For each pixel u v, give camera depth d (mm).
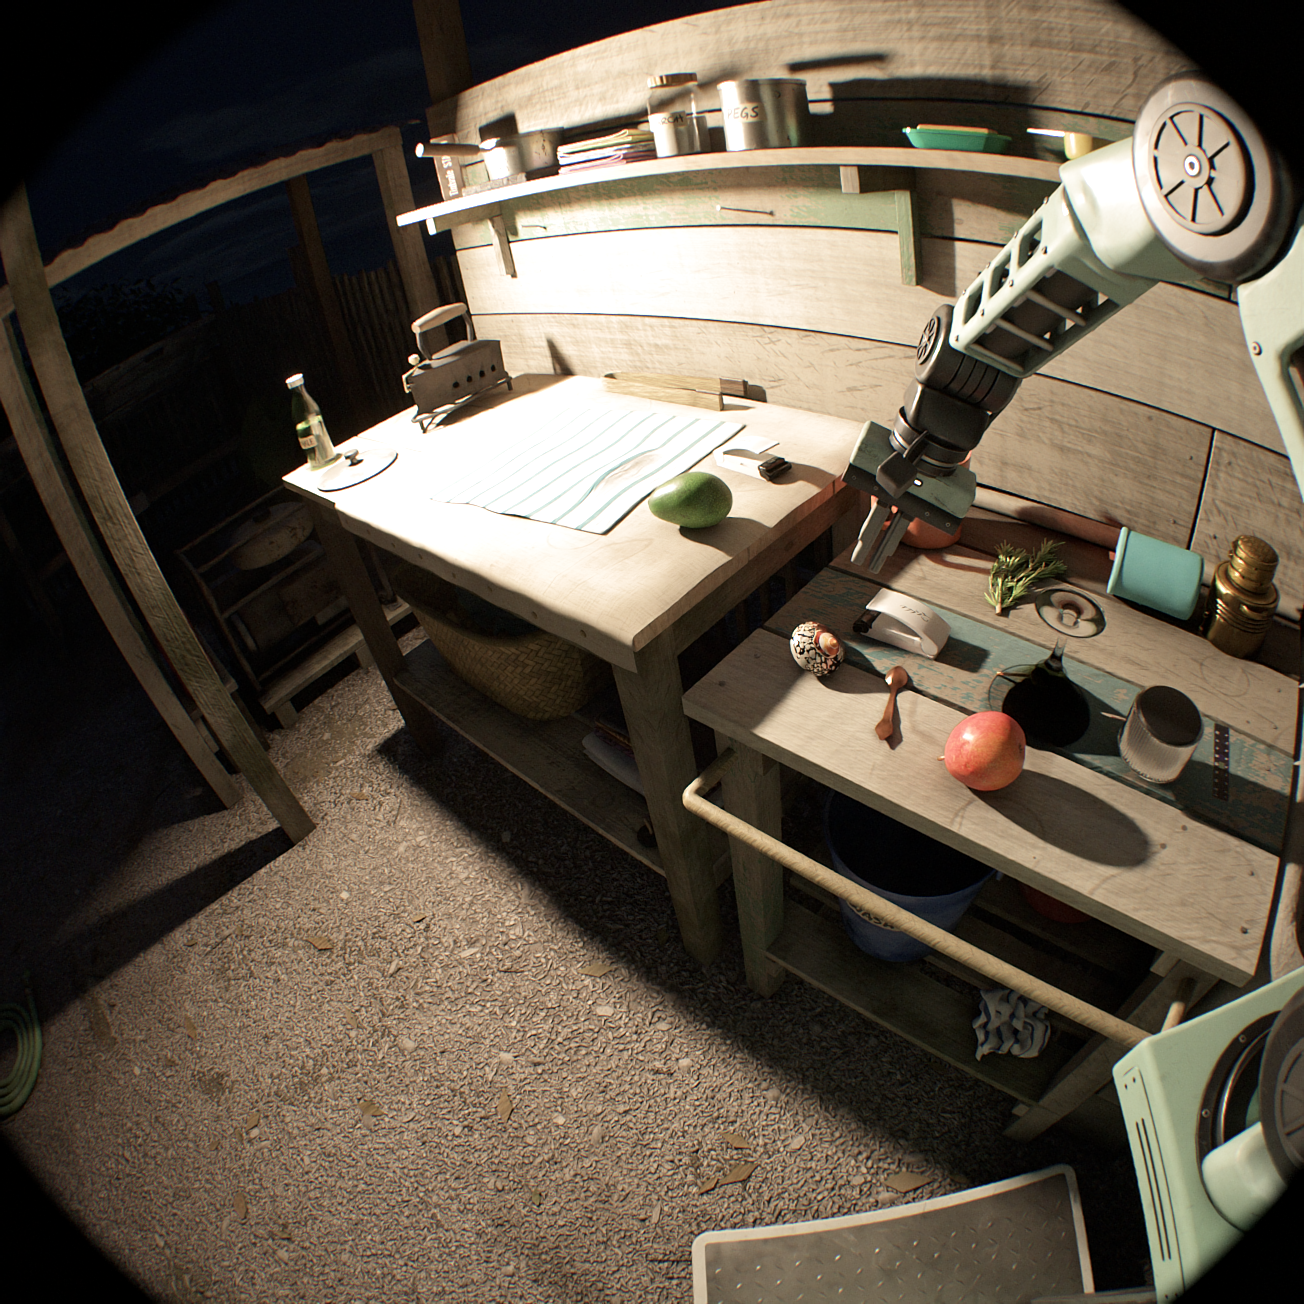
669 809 1000
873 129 756
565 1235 930
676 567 816
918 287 884
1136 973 1014
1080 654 733
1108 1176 817
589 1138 1074
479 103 1137
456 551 946
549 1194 994
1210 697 645
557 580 836
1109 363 752
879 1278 695
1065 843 561
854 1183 942
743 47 769
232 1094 1143
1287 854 483
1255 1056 245
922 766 658
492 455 1165
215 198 1157
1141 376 728
